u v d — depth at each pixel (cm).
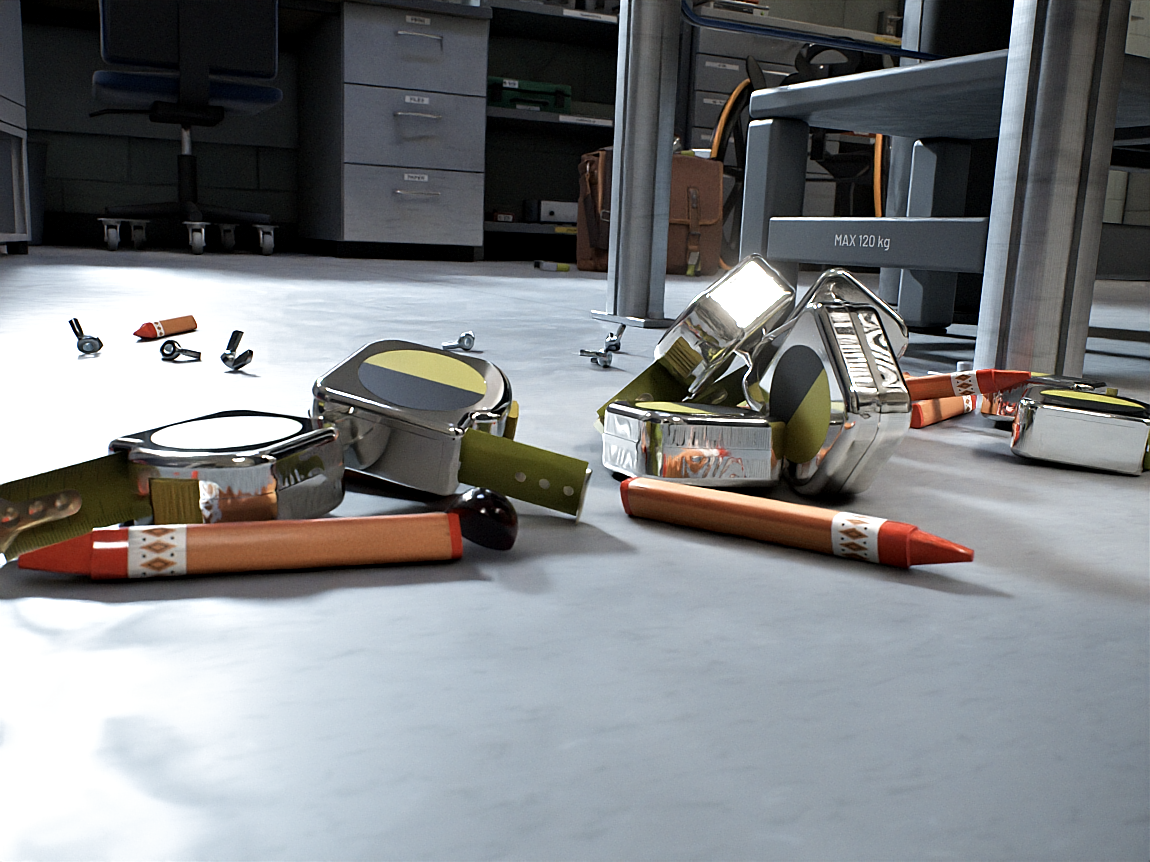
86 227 336.3
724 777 16.1
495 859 13.7
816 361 33.2
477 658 20.3
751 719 18.2
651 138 102.1
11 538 24.8
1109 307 196.5
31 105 320.8
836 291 46.5
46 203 330.6
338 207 306.0
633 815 14.9
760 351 43.3
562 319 107.4
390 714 17.7
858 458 32.8
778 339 43.2
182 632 20.9
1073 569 27.8
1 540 24.7
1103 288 345.3
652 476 33.7
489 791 15.4
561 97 357.7
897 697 19.3
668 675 19.9
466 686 19.0
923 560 26.8
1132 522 33.2
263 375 57.6
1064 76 56.8
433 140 308.0
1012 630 23.1
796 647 21.5
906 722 18.3
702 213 282.6
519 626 22.0
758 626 22.6
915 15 130.9
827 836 14.6
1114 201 537.3
